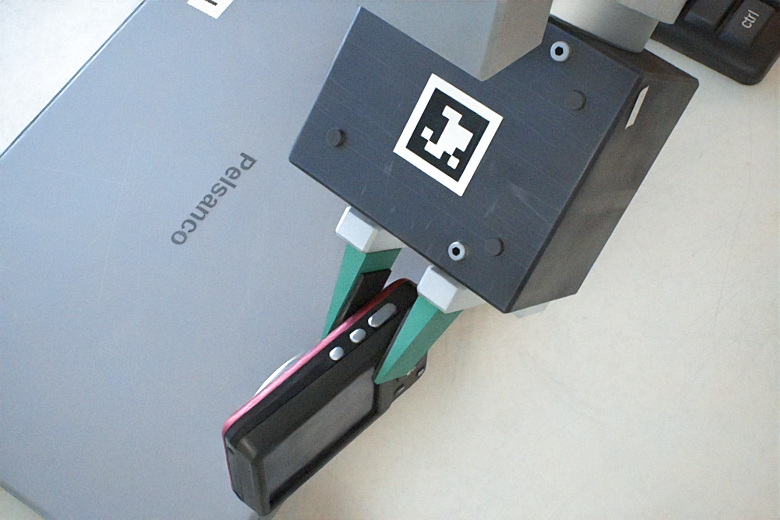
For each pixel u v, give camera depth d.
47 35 0.690
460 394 0.575
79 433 0.556
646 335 0.581
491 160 0.405
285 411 0.438
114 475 0.546
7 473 0.550
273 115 0.623
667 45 0.649
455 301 0.433
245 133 0.620
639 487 0.549
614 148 0.396
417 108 0.416
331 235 0.590
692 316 0.583
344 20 0.646
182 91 0.635
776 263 0.591
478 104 0.405
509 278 0.406
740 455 0.552
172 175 0.613
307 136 0.438
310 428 0.457
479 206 0.409
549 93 0.393
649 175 0.618
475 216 0.410
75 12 0.695
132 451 0.550
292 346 0.566
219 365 0.565
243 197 0.604
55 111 0.636
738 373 0.569
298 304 0.575
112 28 0.688
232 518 0.533
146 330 0.576
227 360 0.566
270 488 0.466
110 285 0.588
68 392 0.565
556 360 0.579
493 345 0.585
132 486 0.543
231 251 0.591
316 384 0.444
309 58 0.637
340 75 0.429
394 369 0.458
